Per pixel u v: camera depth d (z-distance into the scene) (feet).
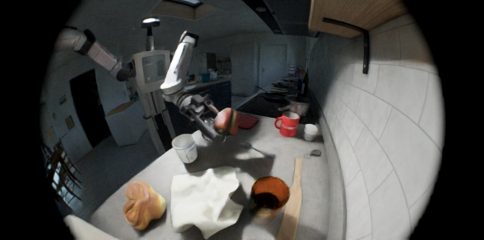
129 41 5.405
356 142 0.649
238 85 13.887
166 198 0.773
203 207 0.667
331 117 1.439
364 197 0.329
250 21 7.517
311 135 1.475
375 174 0.316
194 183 0.934
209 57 13.888
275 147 1.450
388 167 0.225
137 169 4.007
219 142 1.565
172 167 1.122
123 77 1.426
